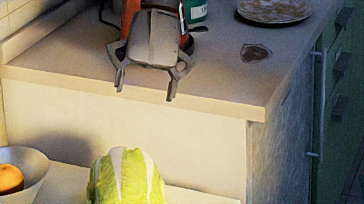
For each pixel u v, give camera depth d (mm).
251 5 2056
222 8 2075
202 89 1639
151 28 1482
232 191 1655
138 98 1671
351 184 2887
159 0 1491
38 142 1822
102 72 1731
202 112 1619
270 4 2069
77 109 1745
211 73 1709
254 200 1709
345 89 2529
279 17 1983
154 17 1484
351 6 2467
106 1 2152
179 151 1674
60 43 1890
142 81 1683
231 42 1863
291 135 1972
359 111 2854
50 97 1764
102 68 1751
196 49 1831
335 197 2565
